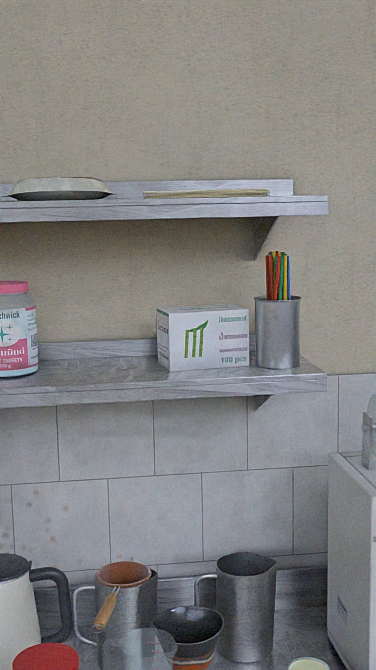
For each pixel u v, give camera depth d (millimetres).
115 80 1621
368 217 1726
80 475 1728
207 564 1794
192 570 1792
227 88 1650
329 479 1619
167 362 1550
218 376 1489
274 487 1787
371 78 1683
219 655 1640
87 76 1613
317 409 1772
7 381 1484
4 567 1544
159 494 1756
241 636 1602
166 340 1544
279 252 1714
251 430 1761
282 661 1615
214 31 1630
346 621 1544
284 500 1794
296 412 1767
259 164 1681
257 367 1562
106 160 1642
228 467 1767
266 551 1807
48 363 1644
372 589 1404
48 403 1444
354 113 1690
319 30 1656
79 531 1747
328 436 1784
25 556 1740
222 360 1561
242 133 1667
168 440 1741
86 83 1615
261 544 1803
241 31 1637
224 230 1692
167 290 1696
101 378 1493
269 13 1638
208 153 1665
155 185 1654
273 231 1706
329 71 1670
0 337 1490
